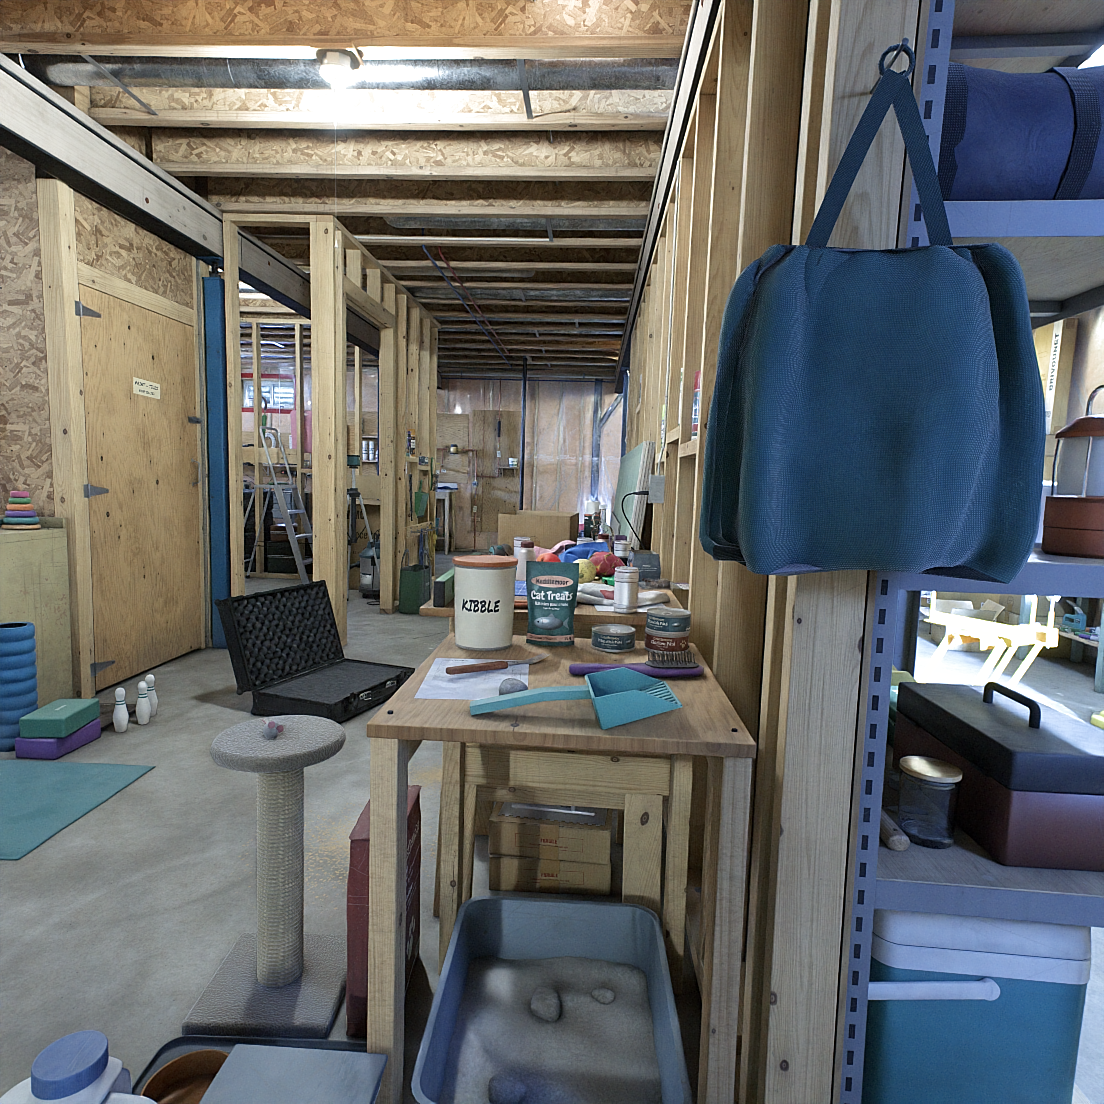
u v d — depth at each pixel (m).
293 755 1.335
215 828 2.130
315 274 3.977
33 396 3.071
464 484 9.843
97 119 2.971
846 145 0.850
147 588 3.646
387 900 0.999
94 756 2.631
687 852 1.469
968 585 0.925
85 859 1.953
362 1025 1.361
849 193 0.855
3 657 2.621
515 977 1.453
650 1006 1.394
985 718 1.141
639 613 1.586
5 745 2.651
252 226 4.430
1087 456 0.987
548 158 3.347
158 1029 1.379
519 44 2.362
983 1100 1.088
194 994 1.468
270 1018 1.371
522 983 1.440
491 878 1.845
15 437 3.095
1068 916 0.962
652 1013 1.366
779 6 1.298
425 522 6.307
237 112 2.917
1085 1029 1.461
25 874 1.879
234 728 1.459
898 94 0.780
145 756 2.640
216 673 3.713
